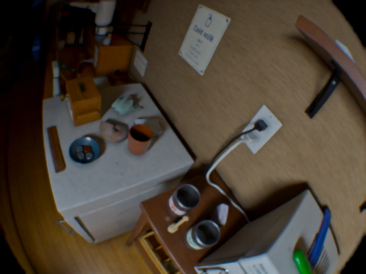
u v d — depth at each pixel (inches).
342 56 4.30
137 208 27.69
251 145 18.16
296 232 8.78
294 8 9.71
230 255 11.05
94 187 16.90
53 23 71.85
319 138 12.13
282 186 16.19
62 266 28.65
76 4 18.10
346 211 9.67
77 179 16.59
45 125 18.57
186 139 27.42
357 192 8.63
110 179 18.22
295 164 14.62
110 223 26.87
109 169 18.91
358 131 8.44
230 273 9.70
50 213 37.07
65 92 28.43
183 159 23.67
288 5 10.04
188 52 22.33
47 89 27.07
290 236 8.46
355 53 6.16
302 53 11.30
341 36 6.85
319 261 7.42
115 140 20.97
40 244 29.07
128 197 20.95
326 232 9.48
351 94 8.39
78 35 45.79
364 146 7.93
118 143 21.54
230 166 21.59
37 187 39.36
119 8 33.85
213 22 17.65
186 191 17.84
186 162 23.53
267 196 17.94
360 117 7.99
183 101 25.83
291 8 9.98
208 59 20.05
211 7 17.05
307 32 5.44
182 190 17.74
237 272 9.09
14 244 20.78
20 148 42.76
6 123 43.48
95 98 19.44
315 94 11.56
